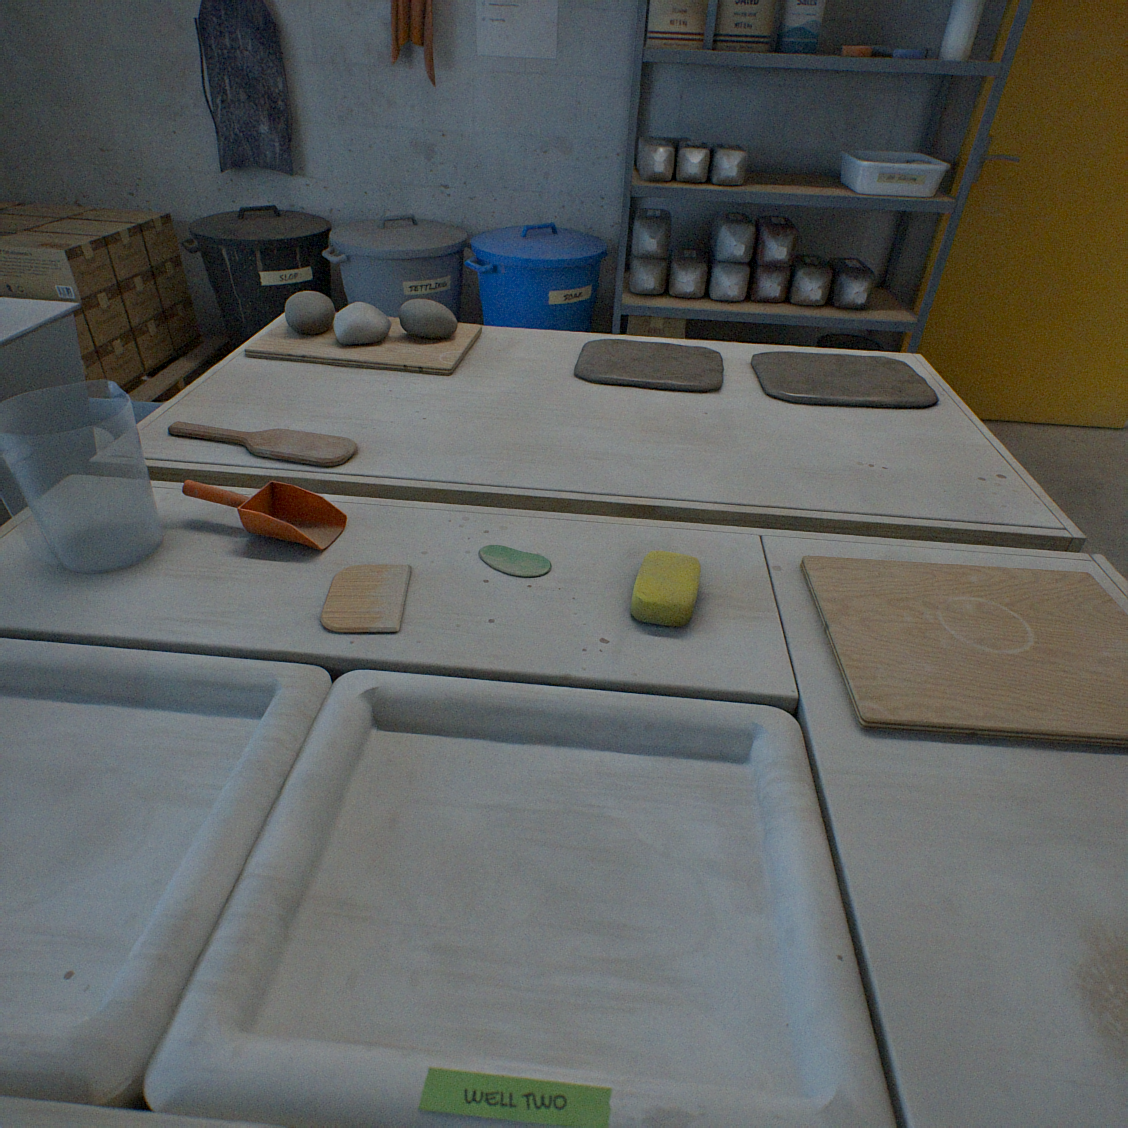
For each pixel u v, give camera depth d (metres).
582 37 2.728
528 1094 0.465
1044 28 2.504
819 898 0.579
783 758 0.692
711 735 0.729
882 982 0.530
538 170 2.989
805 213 2.997
